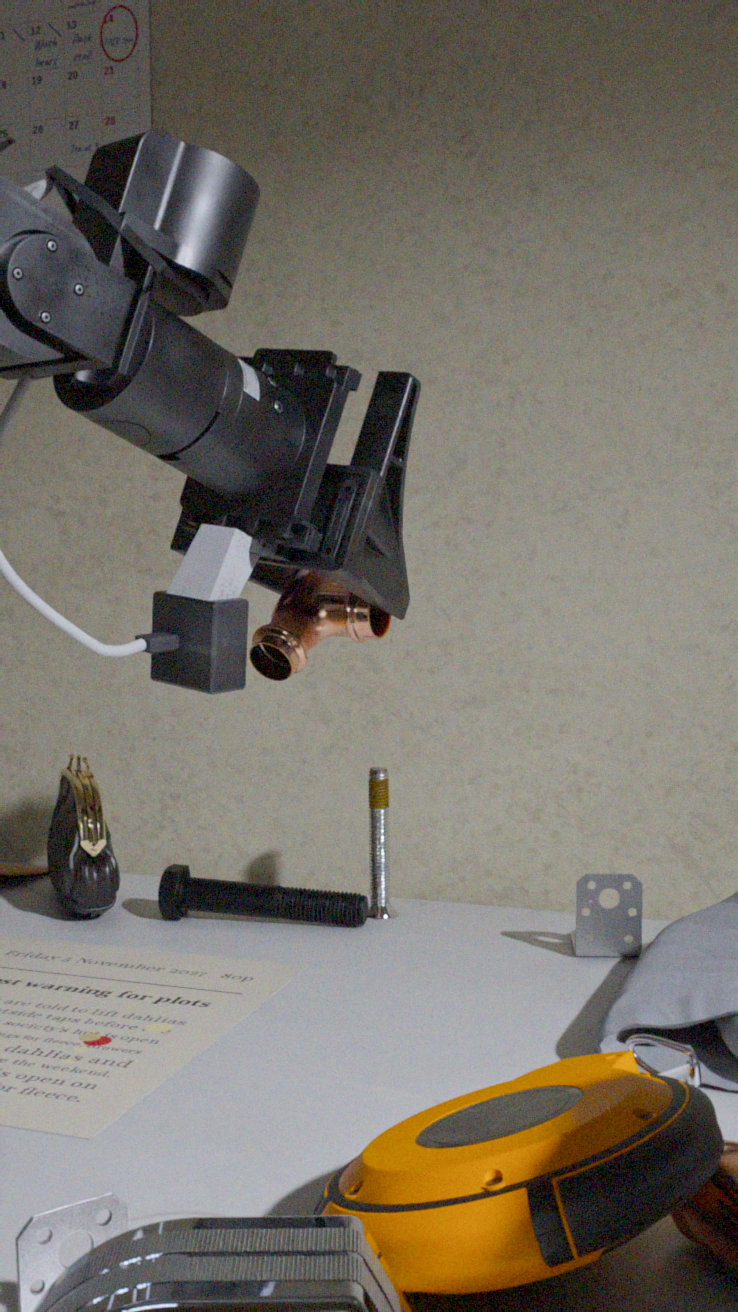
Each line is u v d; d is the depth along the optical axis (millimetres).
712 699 874
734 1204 462
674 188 851
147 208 616
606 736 898
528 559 904
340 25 911
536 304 886
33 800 1049
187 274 628
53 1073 649
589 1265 481
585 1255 418
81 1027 707
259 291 949
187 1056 668
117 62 965
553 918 882
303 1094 625
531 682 912
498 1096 506
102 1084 637
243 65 937
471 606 920
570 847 914
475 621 920
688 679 877
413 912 899
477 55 883
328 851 972
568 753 908
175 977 780
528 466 898
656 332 863
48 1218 422
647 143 854
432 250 906
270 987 762
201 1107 613
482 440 907
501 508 907
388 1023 709
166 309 626
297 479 680
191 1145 576
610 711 896
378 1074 646
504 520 907
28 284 555
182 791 1006
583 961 800
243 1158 564
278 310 945
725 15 831
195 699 995
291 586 758
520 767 920
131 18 958
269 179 938
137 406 616
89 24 969
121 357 606
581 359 880
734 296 845
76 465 1009
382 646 944
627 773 896
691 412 861
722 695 871
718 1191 471
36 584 1030
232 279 643
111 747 1022
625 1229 418
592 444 883
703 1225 472
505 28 876
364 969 791
